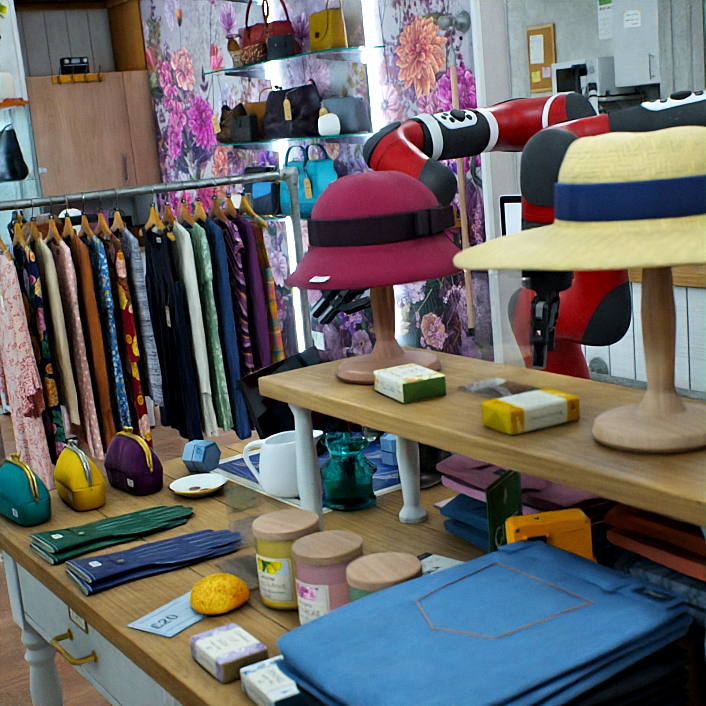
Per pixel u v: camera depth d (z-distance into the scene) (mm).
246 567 1575
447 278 4857
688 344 2949
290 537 1394
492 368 1501
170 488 1901
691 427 1088
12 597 1947
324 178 5176
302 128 5125
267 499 1857
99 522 1778
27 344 3796
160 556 1608
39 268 4011
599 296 2318
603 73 7907
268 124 5399
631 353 3118
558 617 1045
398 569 1241
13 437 5687
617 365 3170
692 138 1018
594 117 1760
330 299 2091
